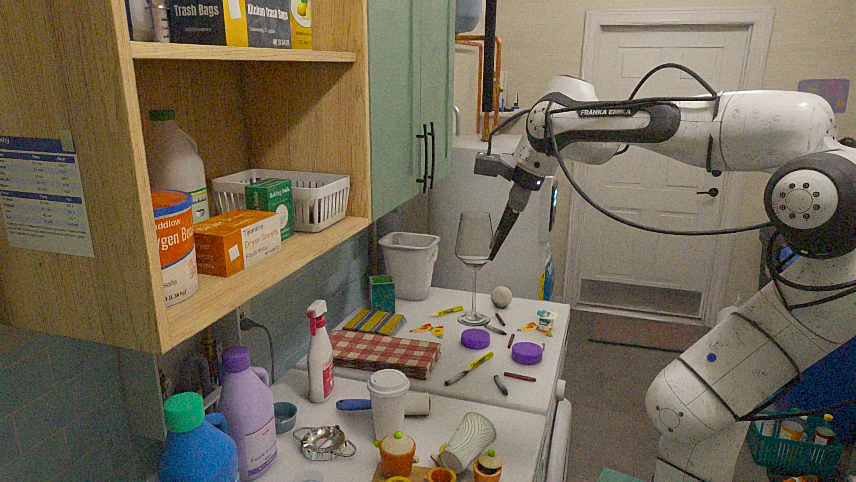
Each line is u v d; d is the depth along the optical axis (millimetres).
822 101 710
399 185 1535
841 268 675
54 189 725
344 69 1269
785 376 756
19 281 796
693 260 4137
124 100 654
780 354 737
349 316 1903
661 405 795
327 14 1246
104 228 719
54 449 988
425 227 2905
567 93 1014
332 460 1211
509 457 1225
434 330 1807
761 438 2642
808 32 3469
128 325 754
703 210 4022
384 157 1434
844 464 2705
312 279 1815
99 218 716
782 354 736
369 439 1280
